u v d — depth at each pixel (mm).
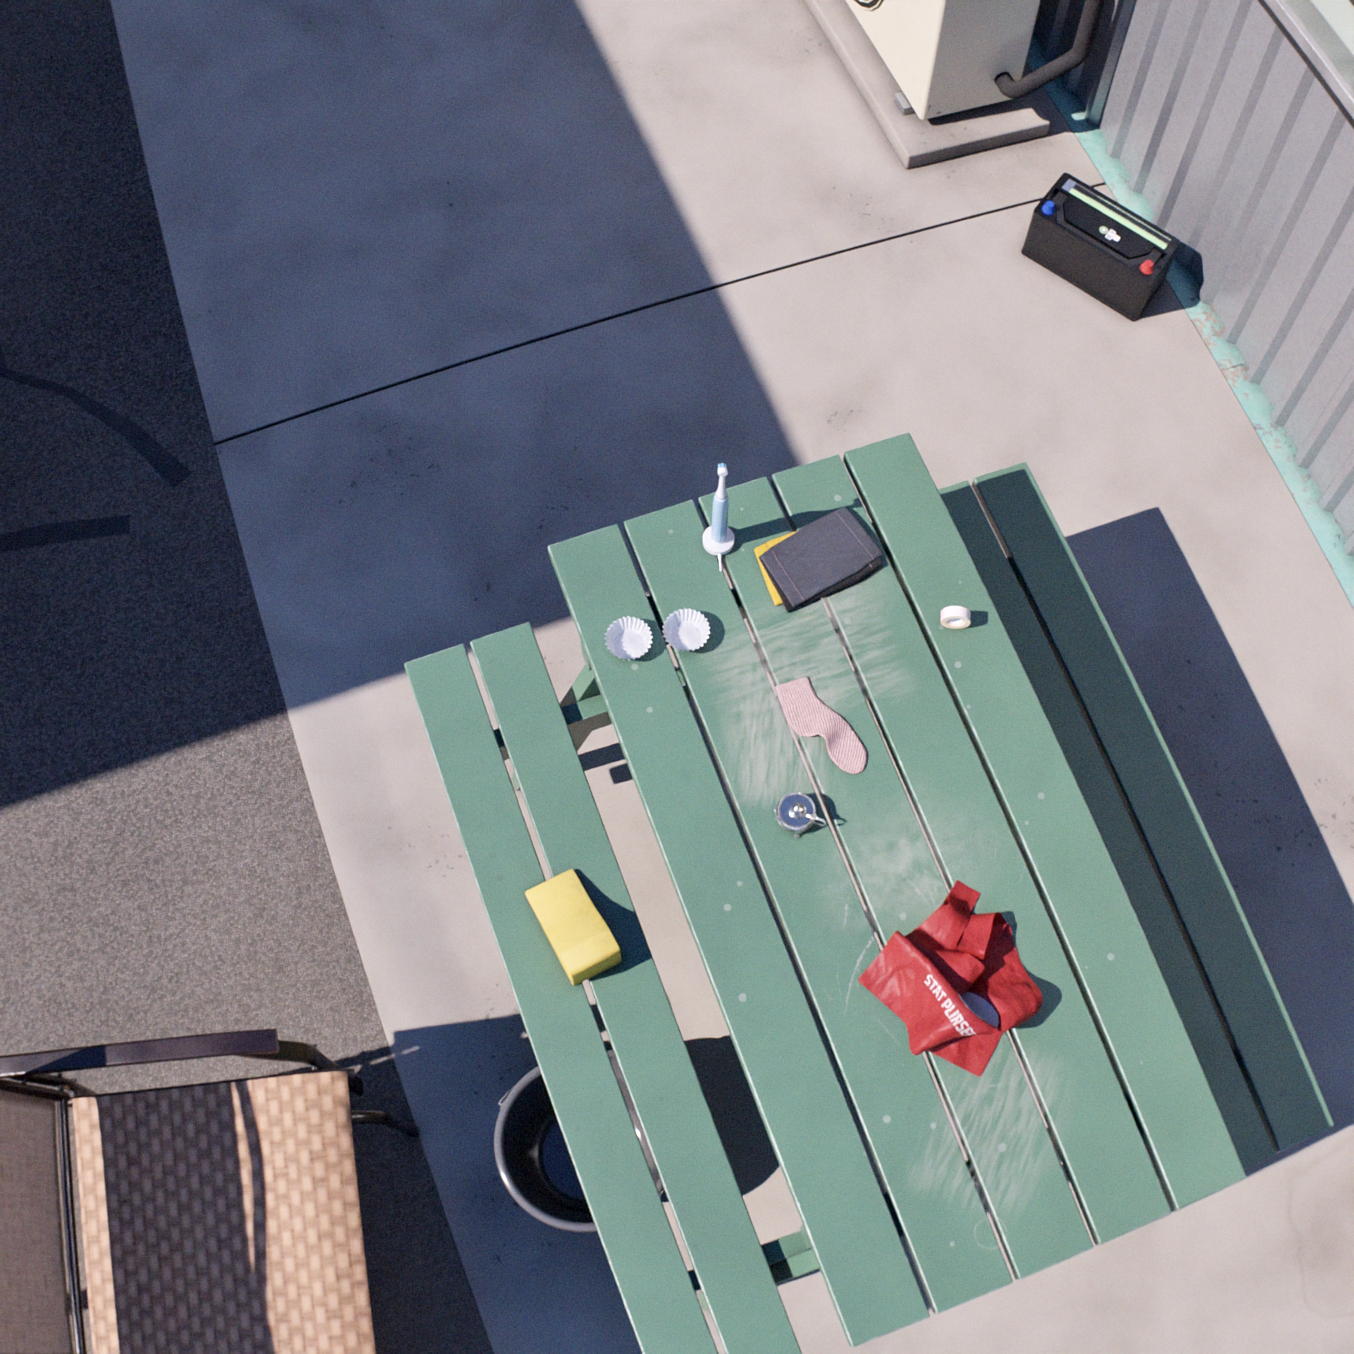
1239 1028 2912
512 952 2996
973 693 2869
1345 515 3757
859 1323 2458
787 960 2691
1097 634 3226
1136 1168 2541
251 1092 2860
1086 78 4243
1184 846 3053
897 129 4204
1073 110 4314
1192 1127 2564
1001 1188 2537
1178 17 3660
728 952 2698
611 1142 2859
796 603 2918
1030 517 3329
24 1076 2739
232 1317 2716
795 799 2760
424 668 3216
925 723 2849
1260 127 3511
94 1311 2747
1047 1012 2648
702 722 2867
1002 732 2841
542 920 2984
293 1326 2696
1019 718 2850
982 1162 2554
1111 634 3226
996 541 3309
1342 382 3537
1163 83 3859
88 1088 3005
